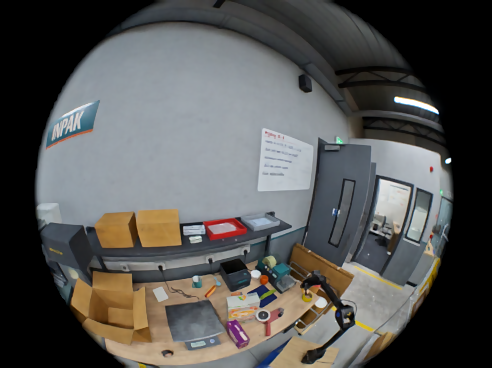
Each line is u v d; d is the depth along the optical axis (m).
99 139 0.447
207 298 0.808
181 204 0.883
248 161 1.086
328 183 1.555
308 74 1.253
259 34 0.662
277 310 0.712
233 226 0.945
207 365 0.432
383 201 3.161
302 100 1.271
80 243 0.196
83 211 0.435
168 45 0.446
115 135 0.521
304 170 1.495
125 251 0.466
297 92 1.207
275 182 1.283
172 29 0.350
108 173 0.550
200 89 0.742
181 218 0.901
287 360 0.297
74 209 0.366
